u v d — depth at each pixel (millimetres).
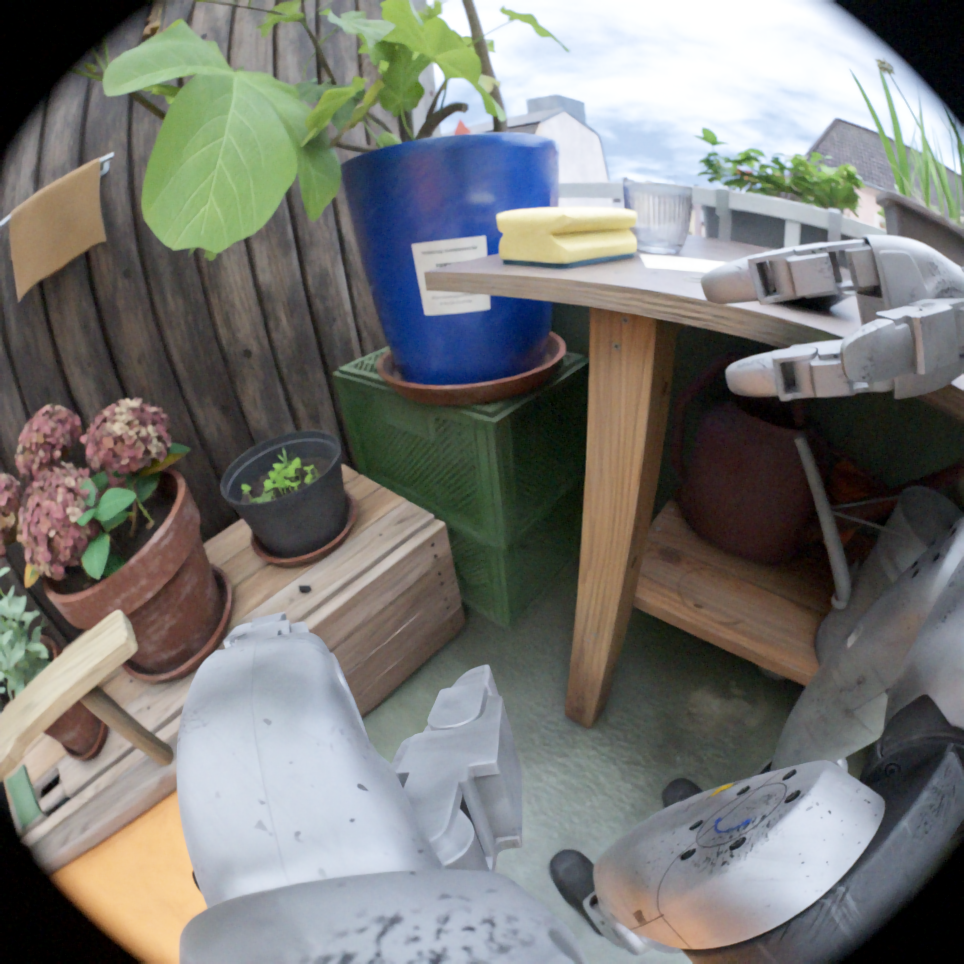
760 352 602
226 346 737
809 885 56
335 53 572
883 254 124
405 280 562
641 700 786
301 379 894
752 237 716
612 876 145
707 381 582
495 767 76
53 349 451
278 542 682
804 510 511
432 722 100
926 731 73
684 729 717
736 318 238
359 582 680
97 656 216
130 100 316
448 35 255
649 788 634
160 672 515
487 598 950
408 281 562
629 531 437
